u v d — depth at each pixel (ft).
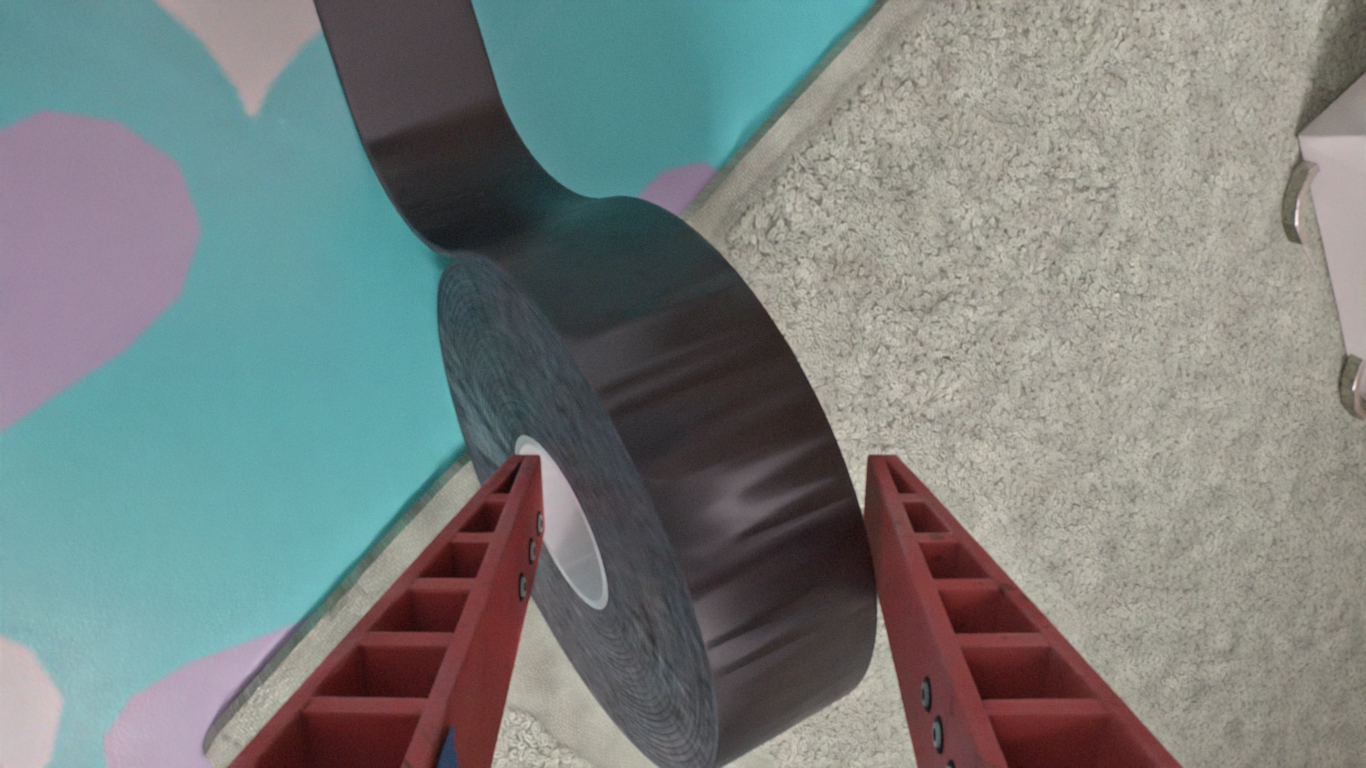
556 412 0.506
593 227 0.522
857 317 0.804
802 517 0.470
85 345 0.587
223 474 0.636
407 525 0.681
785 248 0.762
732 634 0.463
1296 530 1.134
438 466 0.697
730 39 0.722
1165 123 0.907
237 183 0.604
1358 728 1.298
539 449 0.552
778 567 0.467
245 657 0.666
